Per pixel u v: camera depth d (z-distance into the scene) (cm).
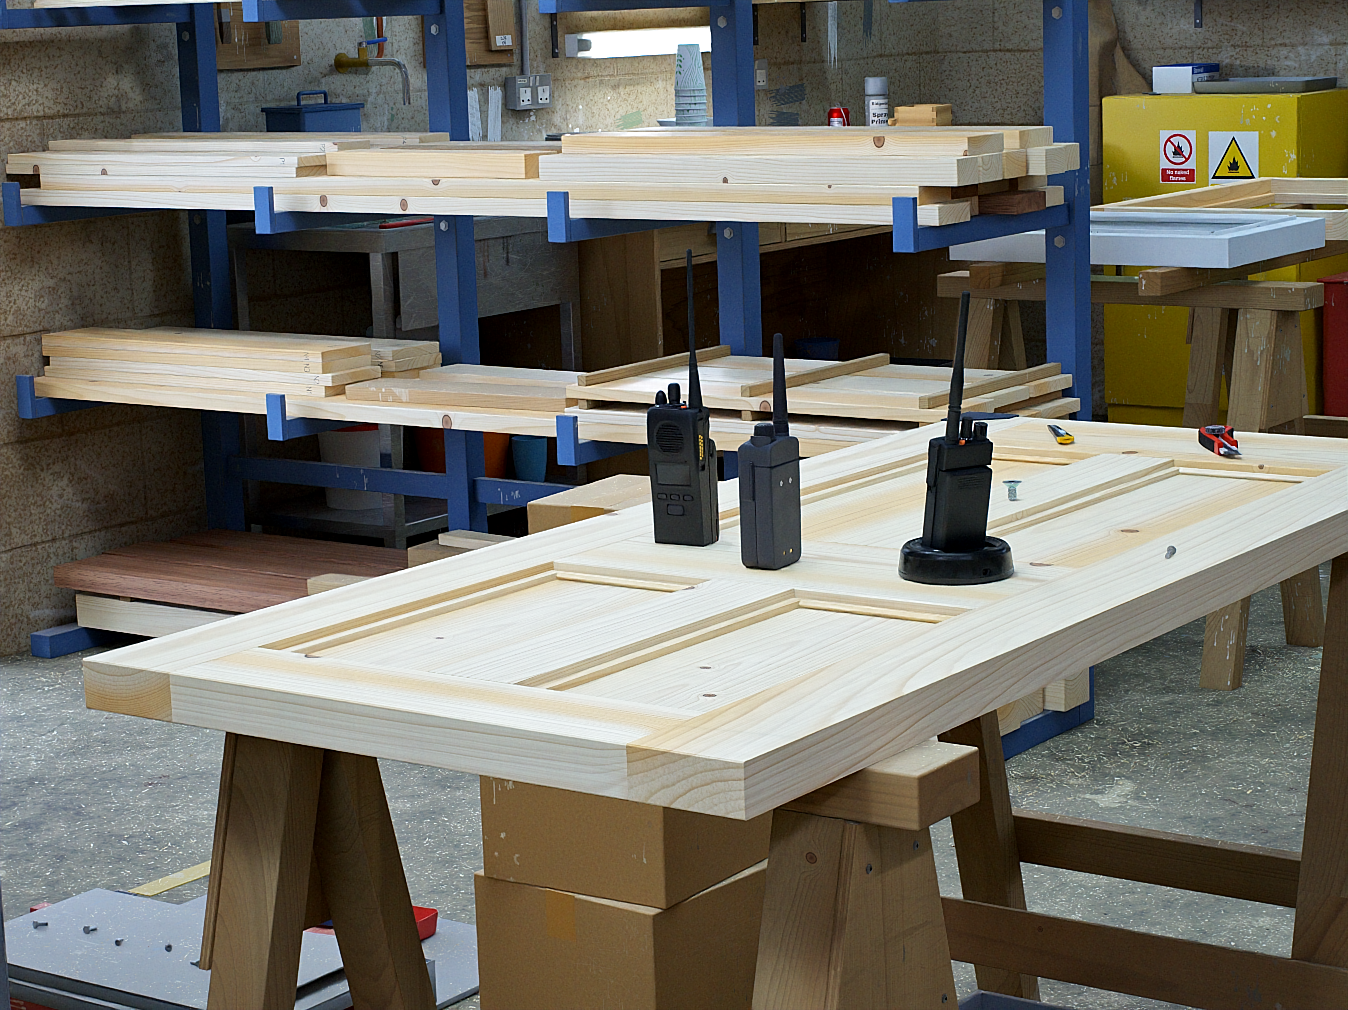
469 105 713.3
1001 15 881.7
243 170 551.0
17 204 584.0
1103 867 360.2
